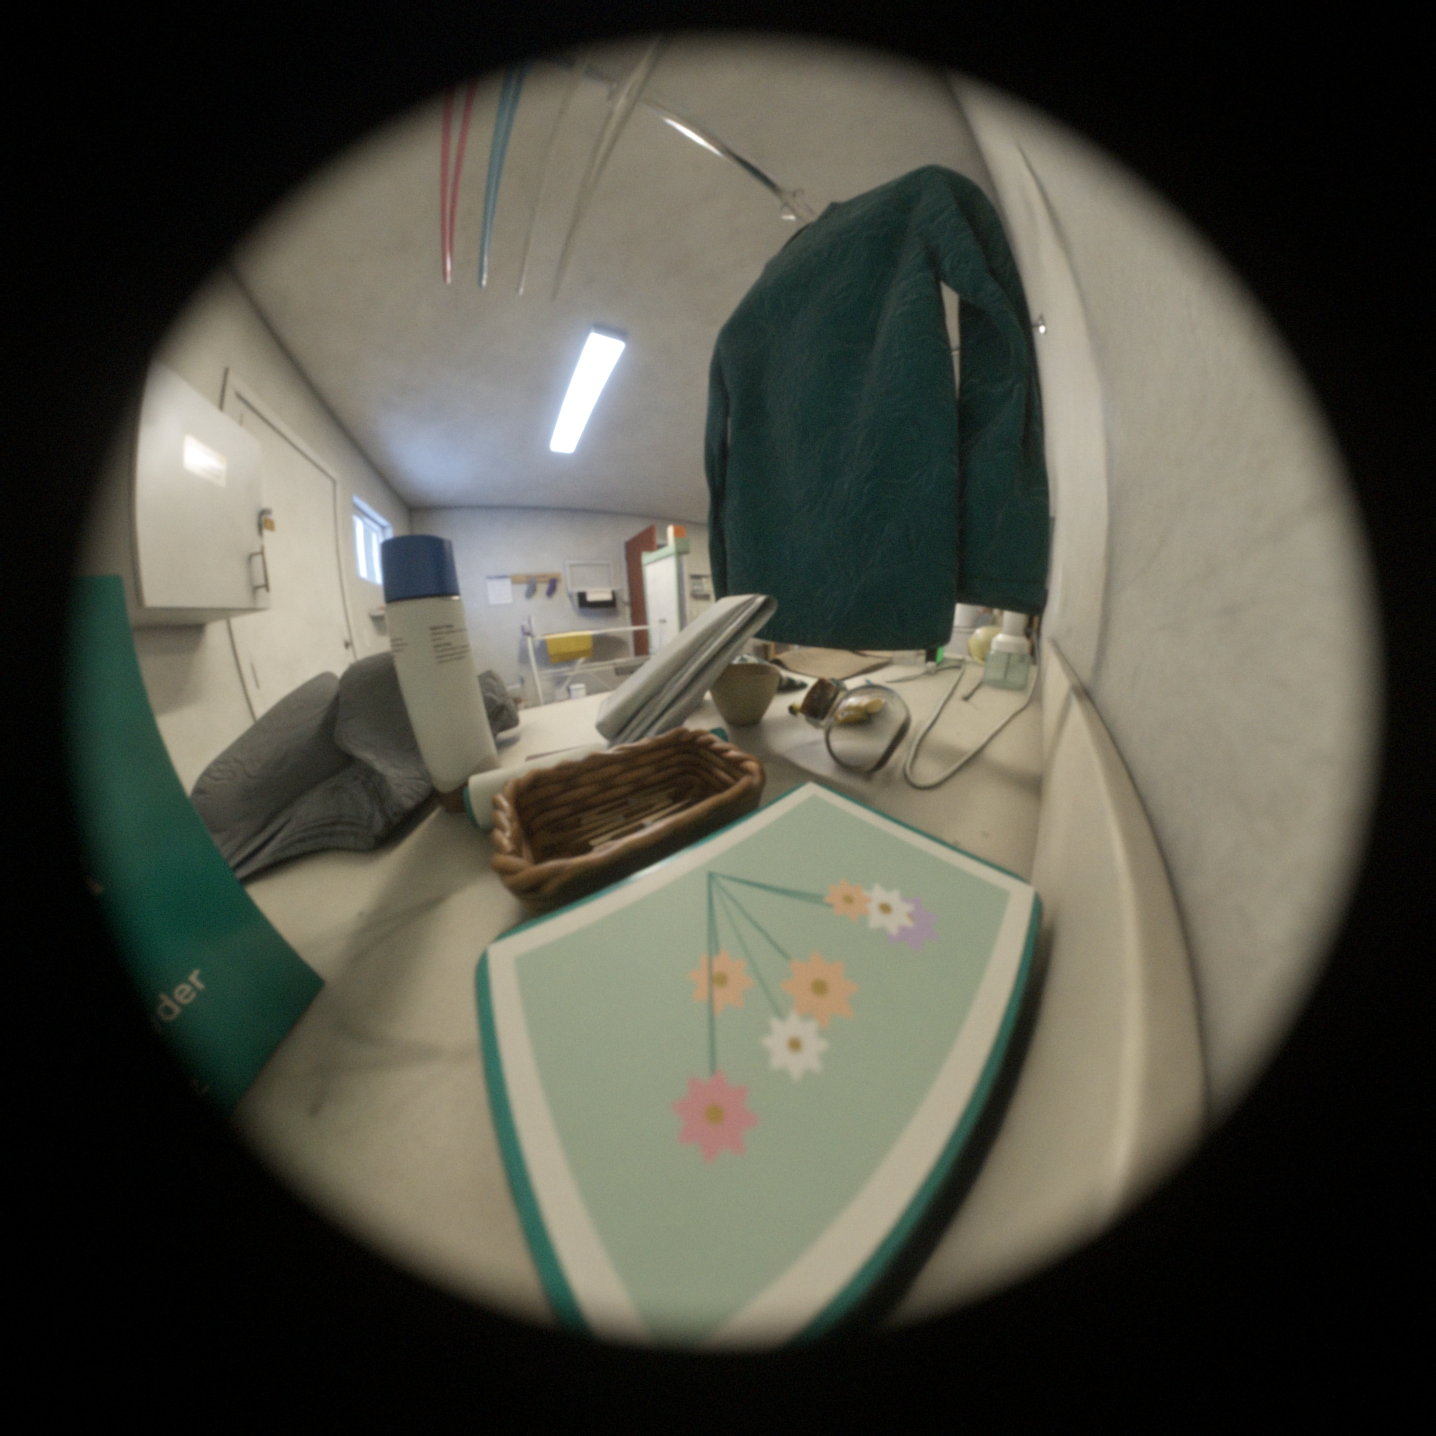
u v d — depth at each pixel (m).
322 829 0.135
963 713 0.377
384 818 0.157
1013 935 0.061
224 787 0.099
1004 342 0.139
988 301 0.124
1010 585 0.199
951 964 0.059
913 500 0.246
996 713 0.367
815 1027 0.052
